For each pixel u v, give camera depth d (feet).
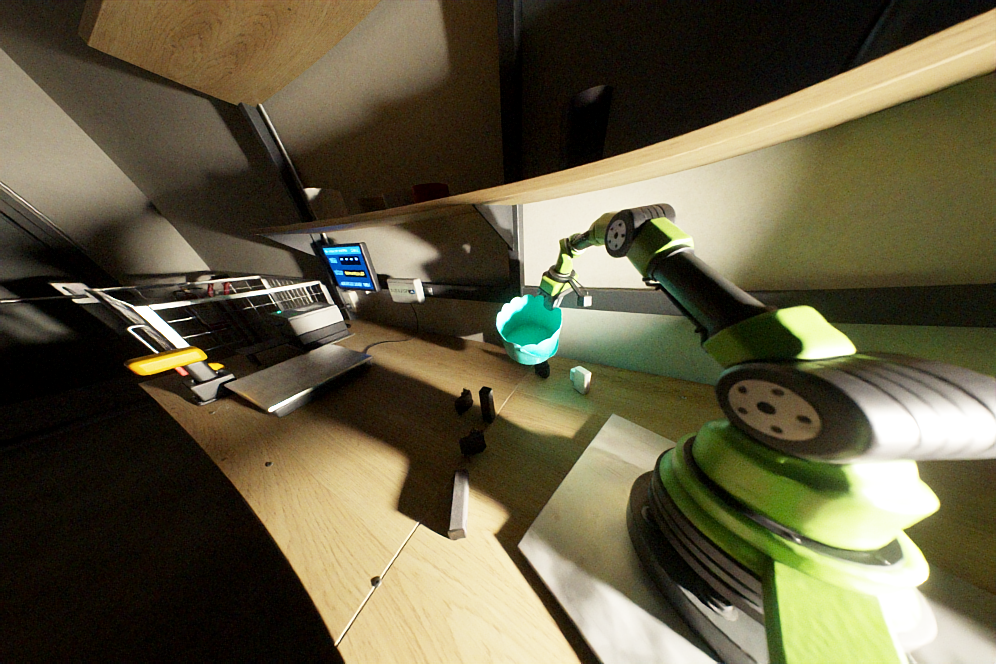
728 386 0.740
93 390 7.988
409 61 2.269
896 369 0.605
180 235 8.213
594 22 1.626
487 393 1.770
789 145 1.469
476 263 2.821
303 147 3.494
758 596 0.790
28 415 7.562
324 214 2.958
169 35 2.618
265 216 4.997
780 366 0.638
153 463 6.016
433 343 3.432
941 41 0.811
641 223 1.015
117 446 6.721
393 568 1.176
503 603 1.039
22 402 7.483
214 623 3.477
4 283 7.126
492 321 3.099
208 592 3.747
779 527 0.738
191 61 2.875
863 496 0.632
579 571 1.073
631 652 0.915
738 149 1.255
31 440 7.408
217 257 7.679
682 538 0.908
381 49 2.362
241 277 6.063
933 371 0.600
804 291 1.571
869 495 0.632
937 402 0.564
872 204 1.453
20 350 7.338
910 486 0.639
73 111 6.865
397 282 3.270
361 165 3.084
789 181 1.510
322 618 1.092
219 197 5.590
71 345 7.675
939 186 1.385
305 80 2.970
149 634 3.567
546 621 0.994
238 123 3.996
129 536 4.666
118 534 4.739
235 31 2.478
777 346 0.670
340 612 1.093
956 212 1.399
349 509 1.438
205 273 8.622
